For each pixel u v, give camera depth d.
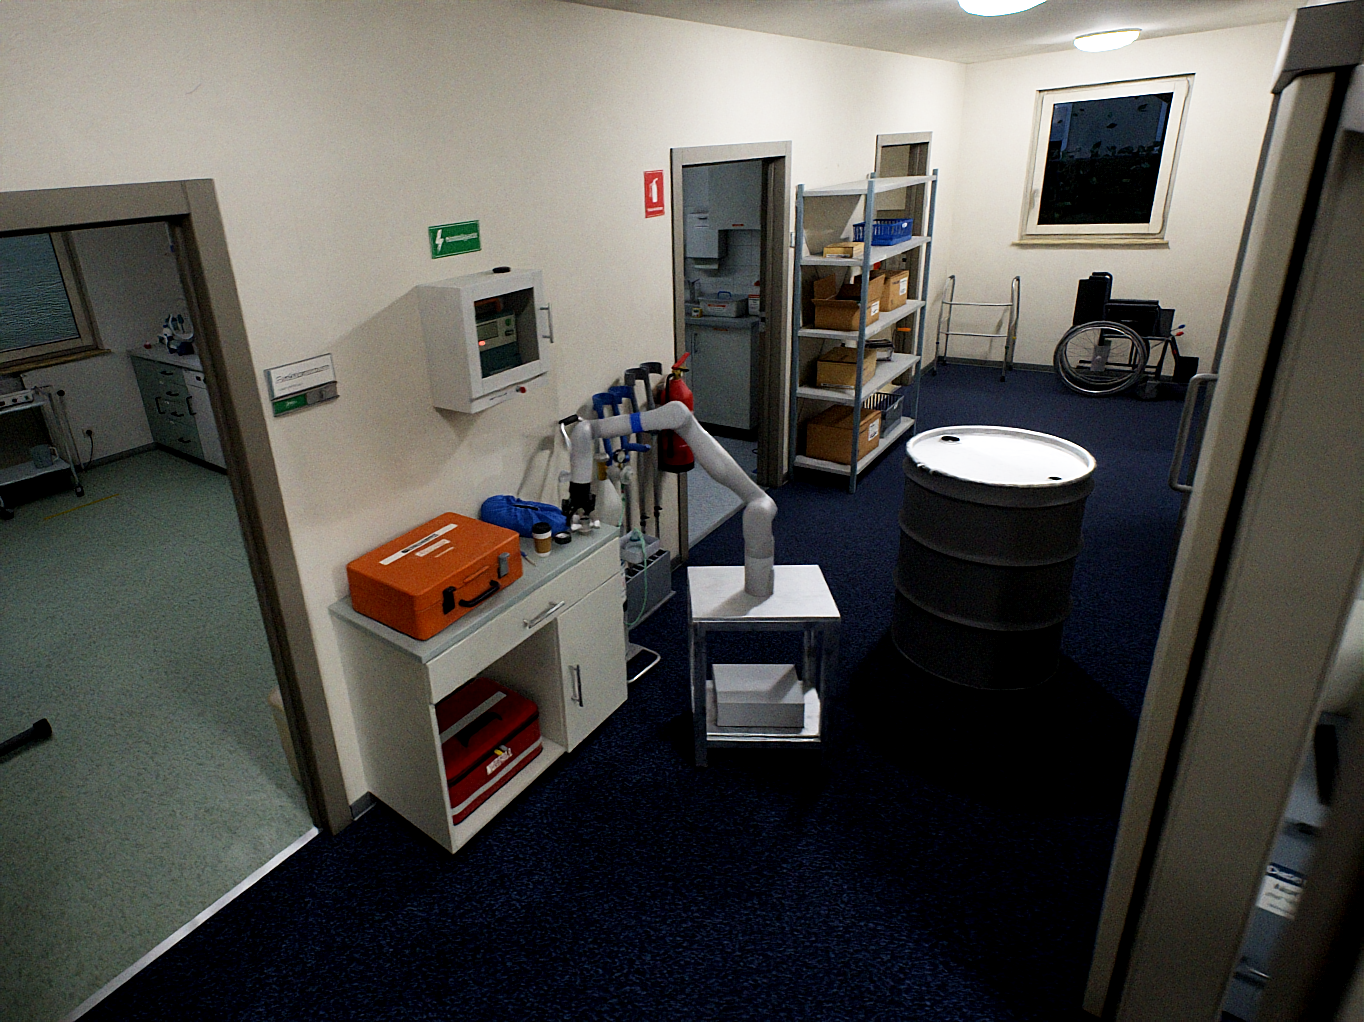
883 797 2.494
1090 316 5.911
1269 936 1.697
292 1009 1.999
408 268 2.376
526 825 2.501
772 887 2.221
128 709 3.241
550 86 2.714
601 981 2.005
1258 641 1.220
